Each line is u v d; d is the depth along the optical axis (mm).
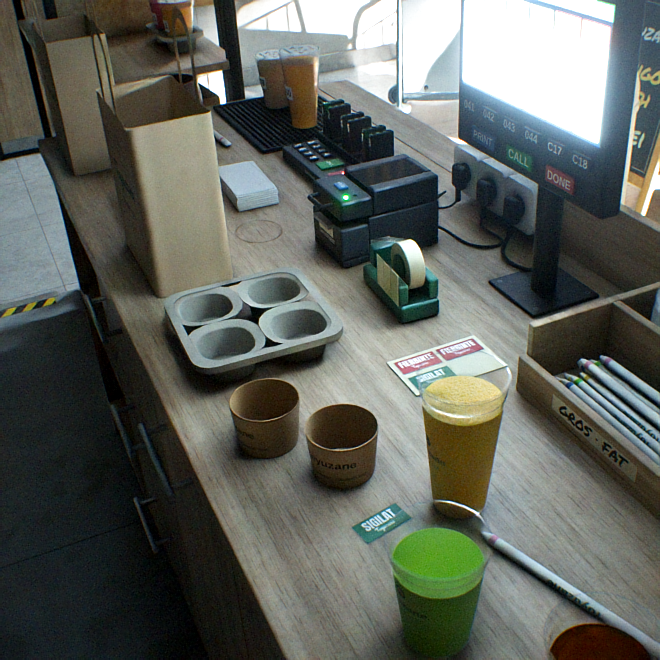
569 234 1391
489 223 1527
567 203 1374
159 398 1151
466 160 1539
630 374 1048
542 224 1246
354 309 1309
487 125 1239
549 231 1248
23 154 4549
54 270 3415
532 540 900
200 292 1292
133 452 1582
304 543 915
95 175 1828
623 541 891
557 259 1282
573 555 879
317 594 857
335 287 1368
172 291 1372
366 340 1236
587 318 1092
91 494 2312
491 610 828
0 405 2675
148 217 1295
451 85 4187
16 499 2311
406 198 1395
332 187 1406
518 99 1150
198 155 1282
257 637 1027
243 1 5059
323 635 815
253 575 882
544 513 931
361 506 957
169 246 1334
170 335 1277
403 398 1117
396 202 1391
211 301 1296
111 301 1401
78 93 1751
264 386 1069
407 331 1249
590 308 1088
